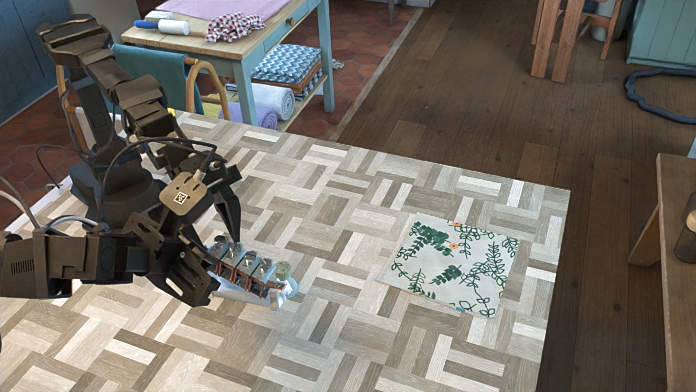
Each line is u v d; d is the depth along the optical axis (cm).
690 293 166.2
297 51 300.2
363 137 308.3
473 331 103.5
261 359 100.7
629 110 318.8
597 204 262.3
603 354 203.8
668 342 154.8
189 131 154.8
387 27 408.2
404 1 428.7
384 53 379.0
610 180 274.6
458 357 99.6
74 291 113.9
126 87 86.5
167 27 228.2
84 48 95.4
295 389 96.1
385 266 115.8
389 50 381.9
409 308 107.9
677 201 195.6
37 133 322.2
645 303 219.8
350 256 118.4
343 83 351.7
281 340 103.5
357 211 128.6
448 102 331.4
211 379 98.1
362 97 338.3
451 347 101.2
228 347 102.8
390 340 102.7
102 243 61.0
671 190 199.9
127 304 111.0
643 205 260.8
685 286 168.1
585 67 356.1
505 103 328.5
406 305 108.4
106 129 116.2
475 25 405.7
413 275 113.6
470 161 289.4
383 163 141.3
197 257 73.4
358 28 408.7
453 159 291.1
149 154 81.9
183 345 103.4
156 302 111.1
